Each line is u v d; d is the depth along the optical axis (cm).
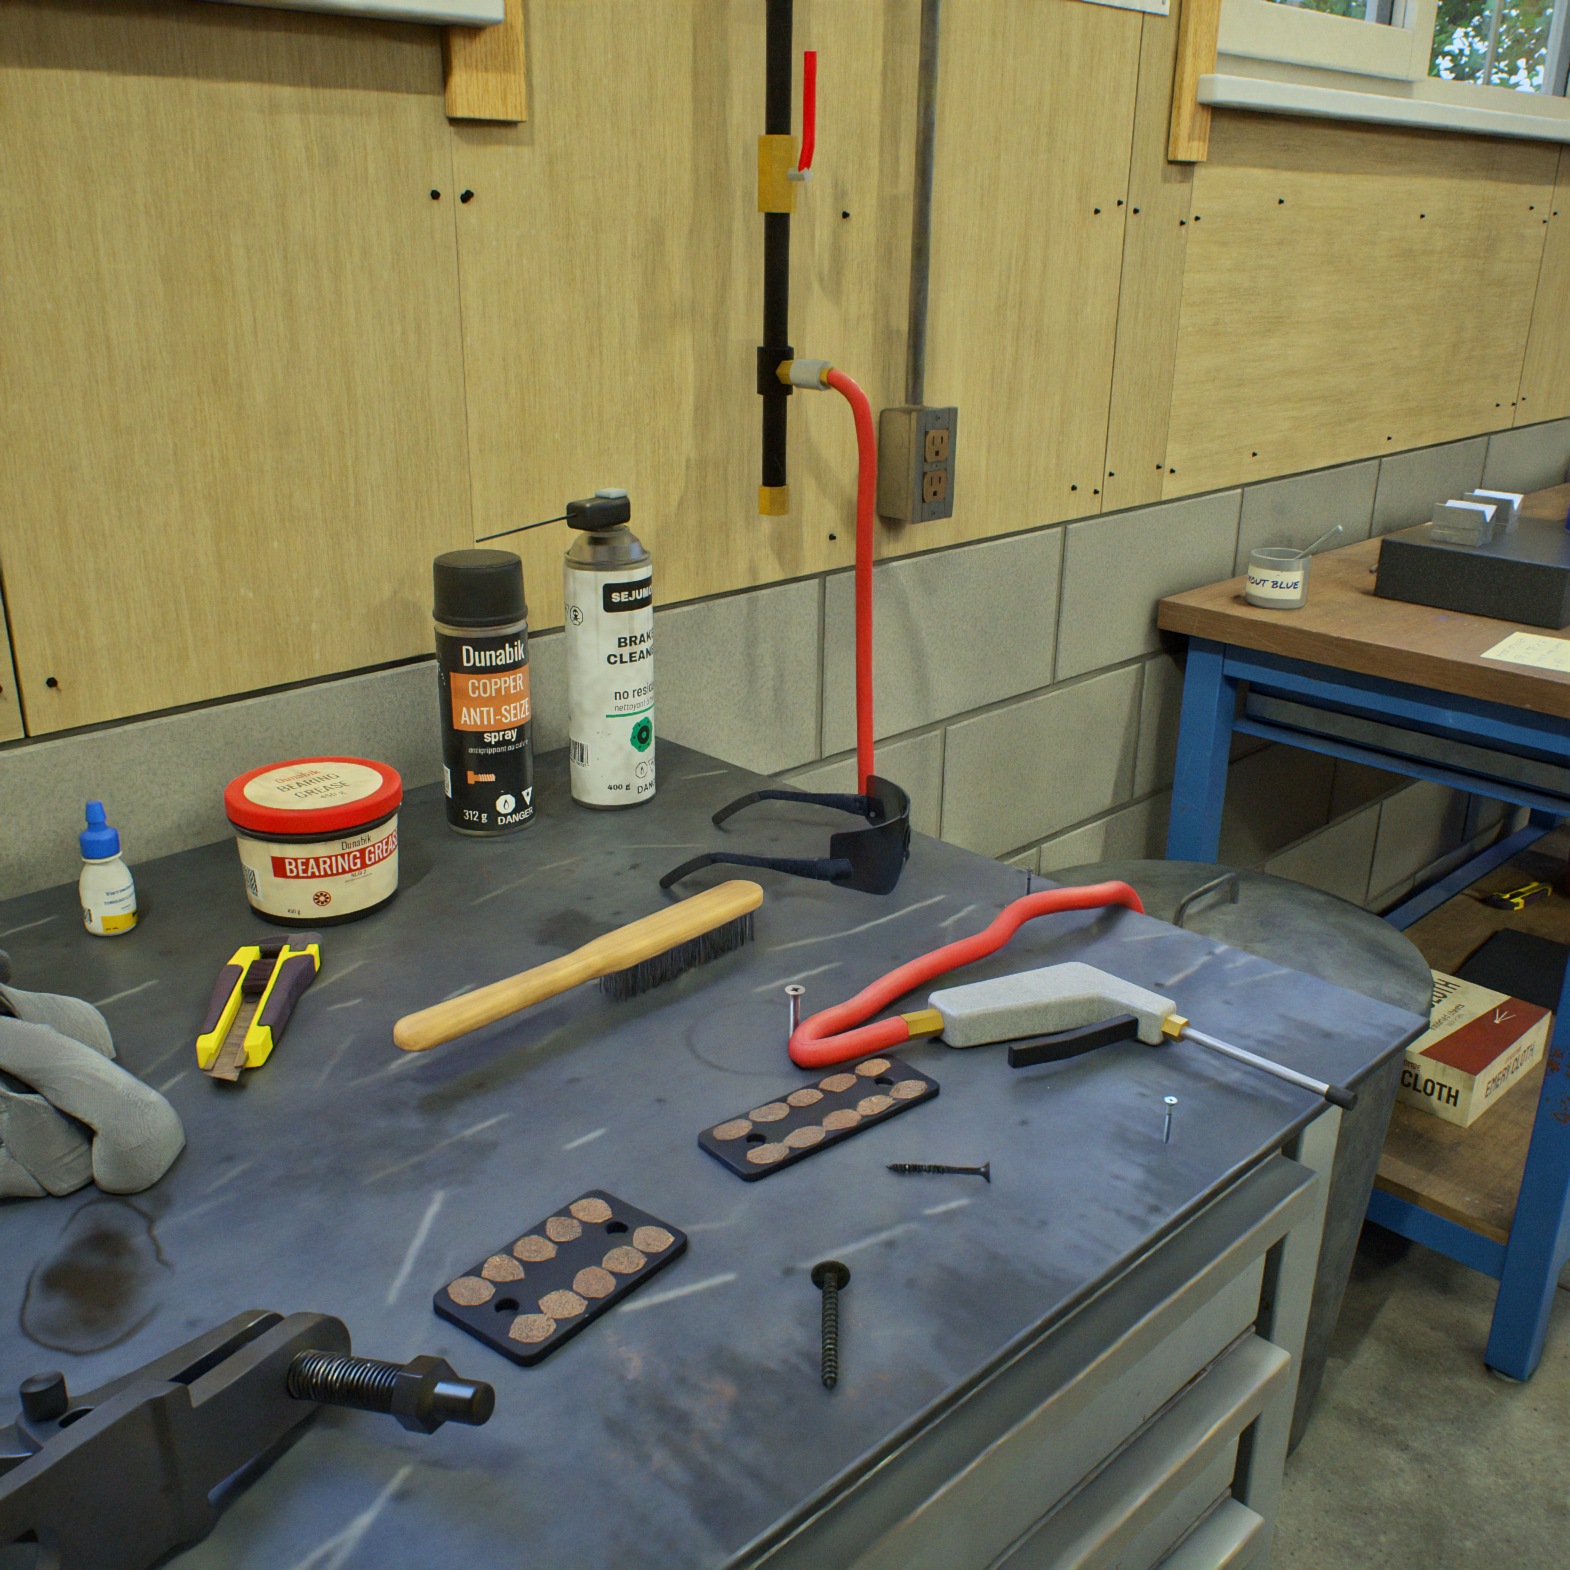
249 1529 53.4
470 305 115.4
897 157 142.9
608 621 112.5
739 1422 58.4
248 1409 54.8
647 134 122.7
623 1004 88.9
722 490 138.1
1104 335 172.9
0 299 92.8
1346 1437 179.3
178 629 105.9
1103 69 160.7
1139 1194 72.4
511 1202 71.1
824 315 141.5
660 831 113.7
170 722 107.2
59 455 97.5
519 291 118.1
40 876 103.5
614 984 91.2
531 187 116.5
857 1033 82.6
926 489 149.9
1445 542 191.8
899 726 164.8
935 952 91.8
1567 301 265.1
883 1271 66.8
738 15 126.0
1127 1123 78.0
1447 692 173.5
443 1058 83.0
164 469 102.4
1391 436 230.6
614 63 118.8
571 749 117.9
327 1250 67.7
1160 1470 81.0
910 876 106.6
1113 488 182.0
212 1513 54.0
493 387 118.6
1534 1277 182.1
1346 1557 163.2
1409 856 279.7
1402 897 282.3
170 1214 69.9
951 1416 67.6
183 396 102.0
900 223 145.4
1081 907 98.3
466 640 107.2
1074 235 164.4
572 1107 78.7
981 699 174.1
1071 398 171.5
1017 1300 65.2
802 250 137.5
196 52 97.1
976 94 148.2
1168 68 168.7
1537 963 248.1
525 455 122.3
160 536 103.3
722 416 135.9
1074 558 179.9
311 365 107.7
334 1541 52.9
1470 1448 177.9
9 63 89.9
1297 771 237.4
